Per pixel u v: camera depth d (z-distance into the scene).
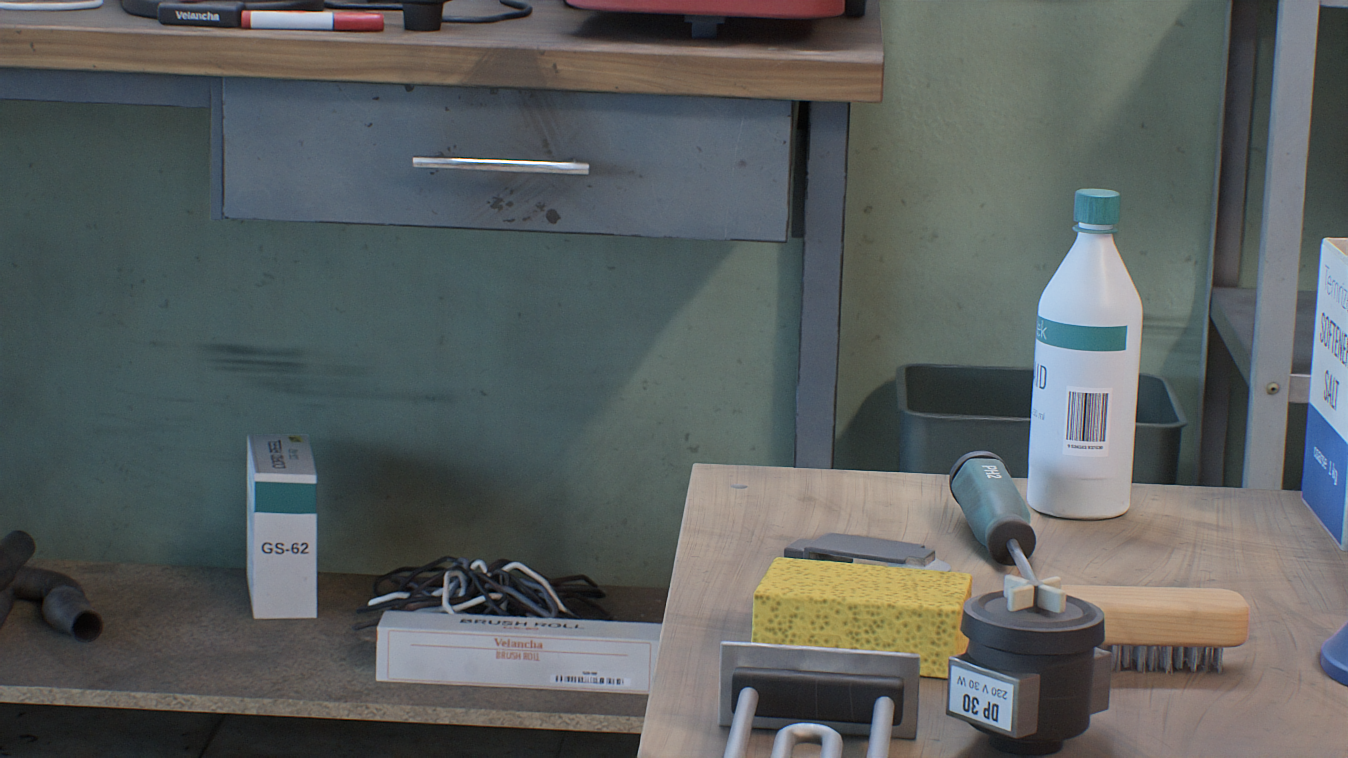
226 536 3.845
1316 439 1.782
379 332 3.782
